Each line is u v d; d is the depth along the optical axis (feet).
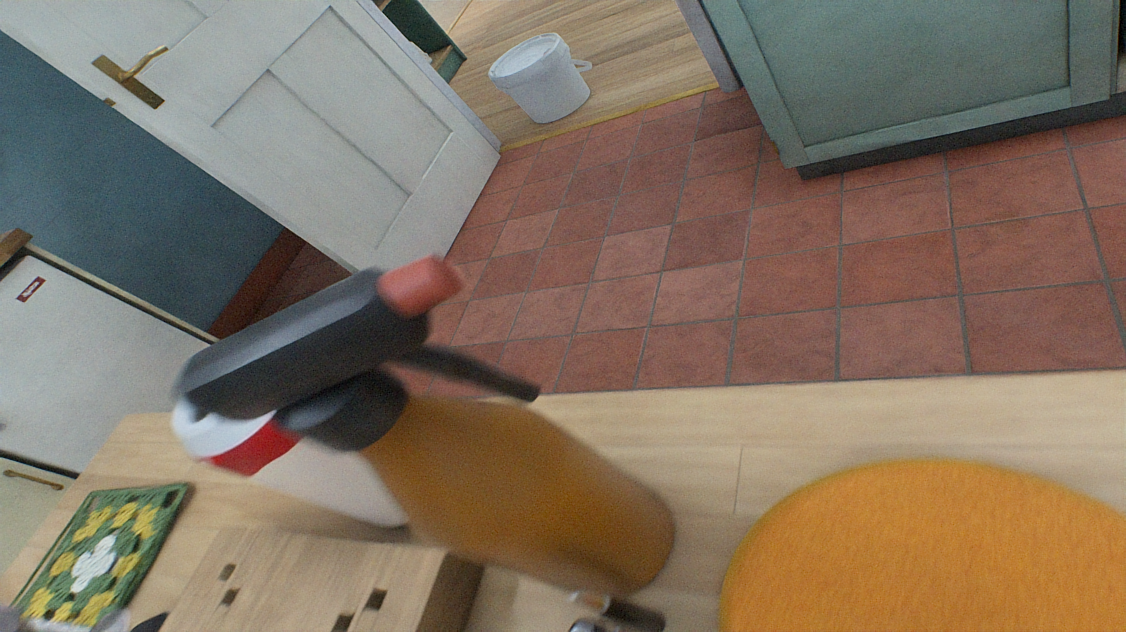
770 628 0.786
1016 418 0.881
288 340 0.560
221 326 8.481
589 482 0.826
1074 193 4.083
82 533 1.864
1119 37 4.235
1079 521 0.708
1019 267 3.940
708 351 4.679
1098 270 3.695
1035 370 3.511
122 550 1.708
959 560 0.738
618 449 1.166
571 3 10.947
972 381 0.941
